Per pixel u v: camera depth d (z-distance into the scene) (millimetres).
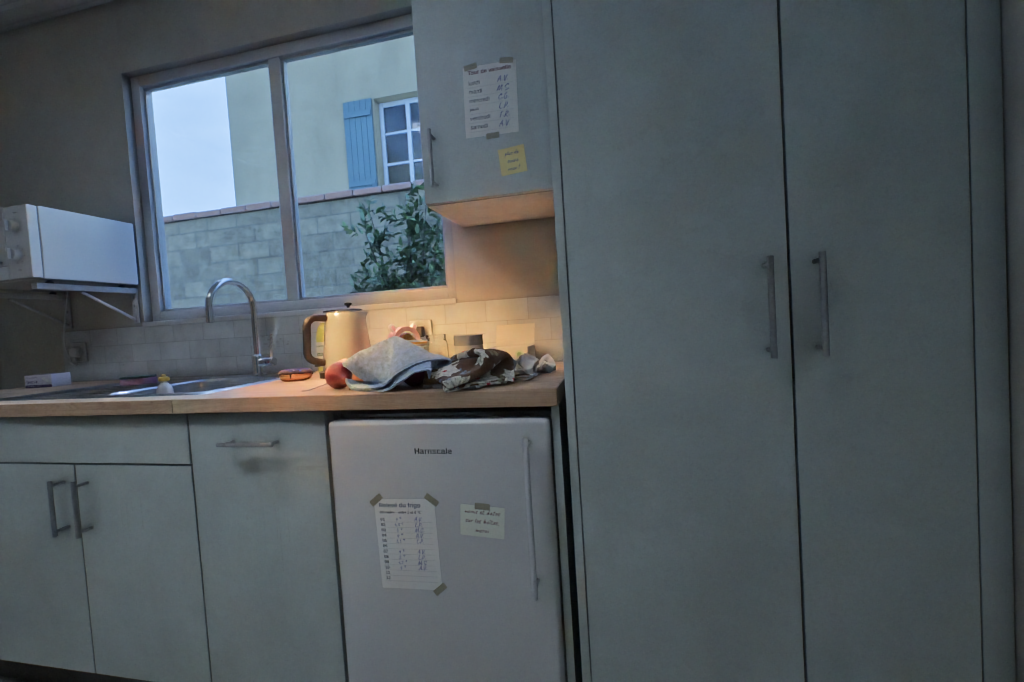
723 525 895
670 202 886
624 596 945
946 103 780
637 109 891
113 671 1271
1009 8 744
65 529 1284
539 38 1185
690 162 874
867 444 833
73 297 2010
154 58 1850
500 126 1219
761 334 862
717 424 888
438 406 993
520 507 968
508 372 1052
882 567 837
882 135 803
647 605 936
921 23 782
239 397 1108
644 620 938
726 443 886
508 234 1564
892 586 835
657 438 914
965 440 799
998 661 805
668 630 929
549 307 1537
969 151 778
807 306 843
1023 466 766
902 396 817
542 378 1107
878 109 802
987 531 798
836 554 853
